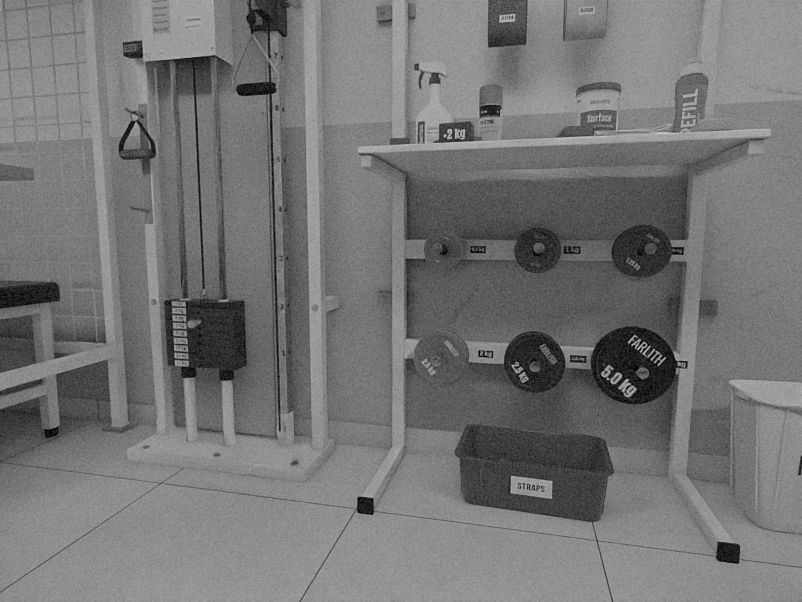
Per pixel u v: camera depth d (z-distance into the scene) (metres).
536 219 1.519
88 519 1.275
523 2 1.323
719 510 1.323
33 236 1.876
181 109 1.628
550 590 1.020
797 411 1.163
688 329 1.401
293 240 1.710
